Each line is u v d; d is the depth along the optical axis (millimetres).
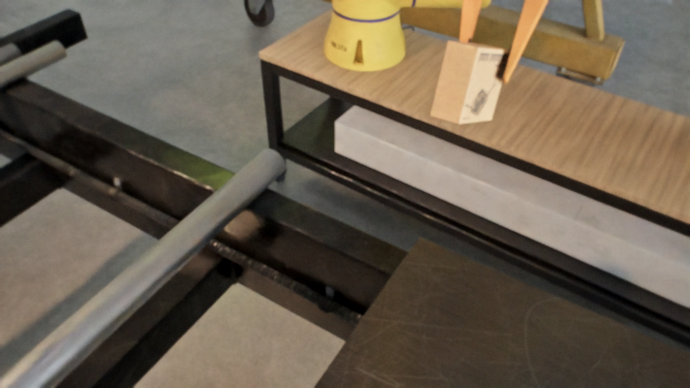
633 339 624
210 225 716
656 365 602
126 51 2236
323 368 1238
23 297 1365
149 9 2509
